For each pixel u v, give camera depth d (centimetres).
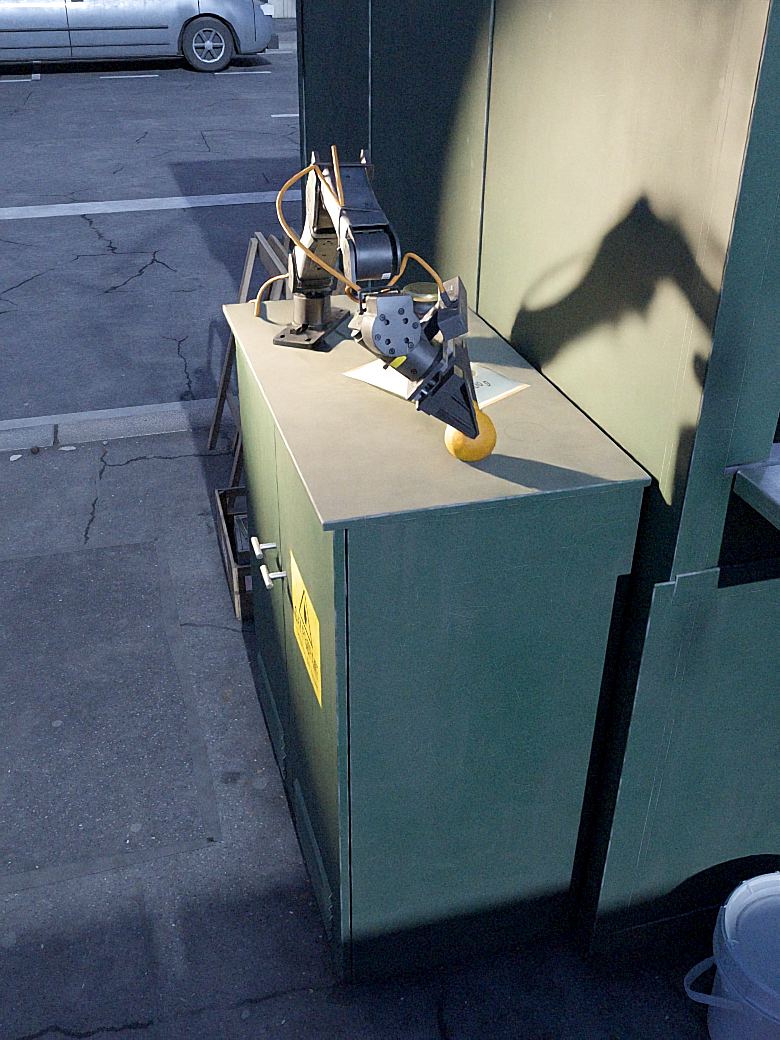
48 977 173.7
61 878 191.7
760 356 119.9
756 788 162.0
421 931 170.7
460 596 137.0
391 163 229.3
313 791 173.9
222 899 188.2
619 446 143.3
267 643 209.5
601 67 133.6
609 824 161.9
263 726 228.7
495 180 173.2
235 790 211.8
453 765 152.8
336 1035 165.3
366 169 140.1
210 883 191.3
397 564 131.4
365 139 245.0
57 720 229.6
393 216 233.4
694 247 118.8
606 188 136.9
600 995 171.8
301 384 159.5
